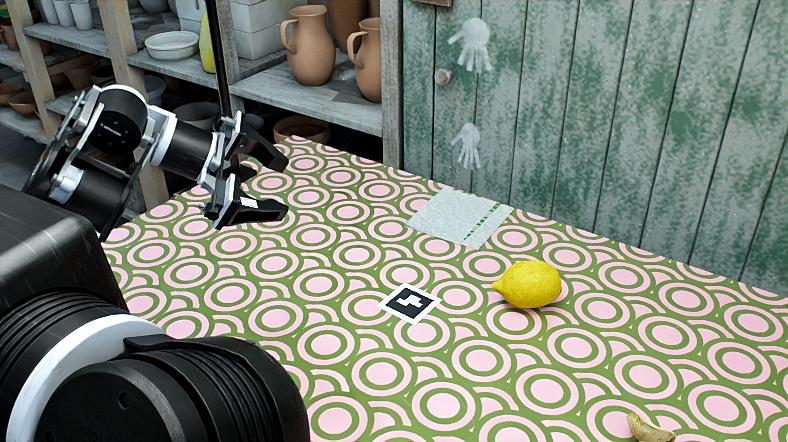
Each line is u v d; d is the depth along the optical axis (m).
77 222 0.363
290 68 1.761
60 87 3.030
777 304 1.019
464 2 1.274
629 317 0.998
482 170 1.430
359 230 1.206
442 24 1.324
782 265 1.150
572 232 1.193
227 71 1.768
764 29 1.004
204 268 1.113
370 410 0.853
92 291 0.410
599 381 0.890
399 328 0.984
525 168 1.365
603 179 1.276
